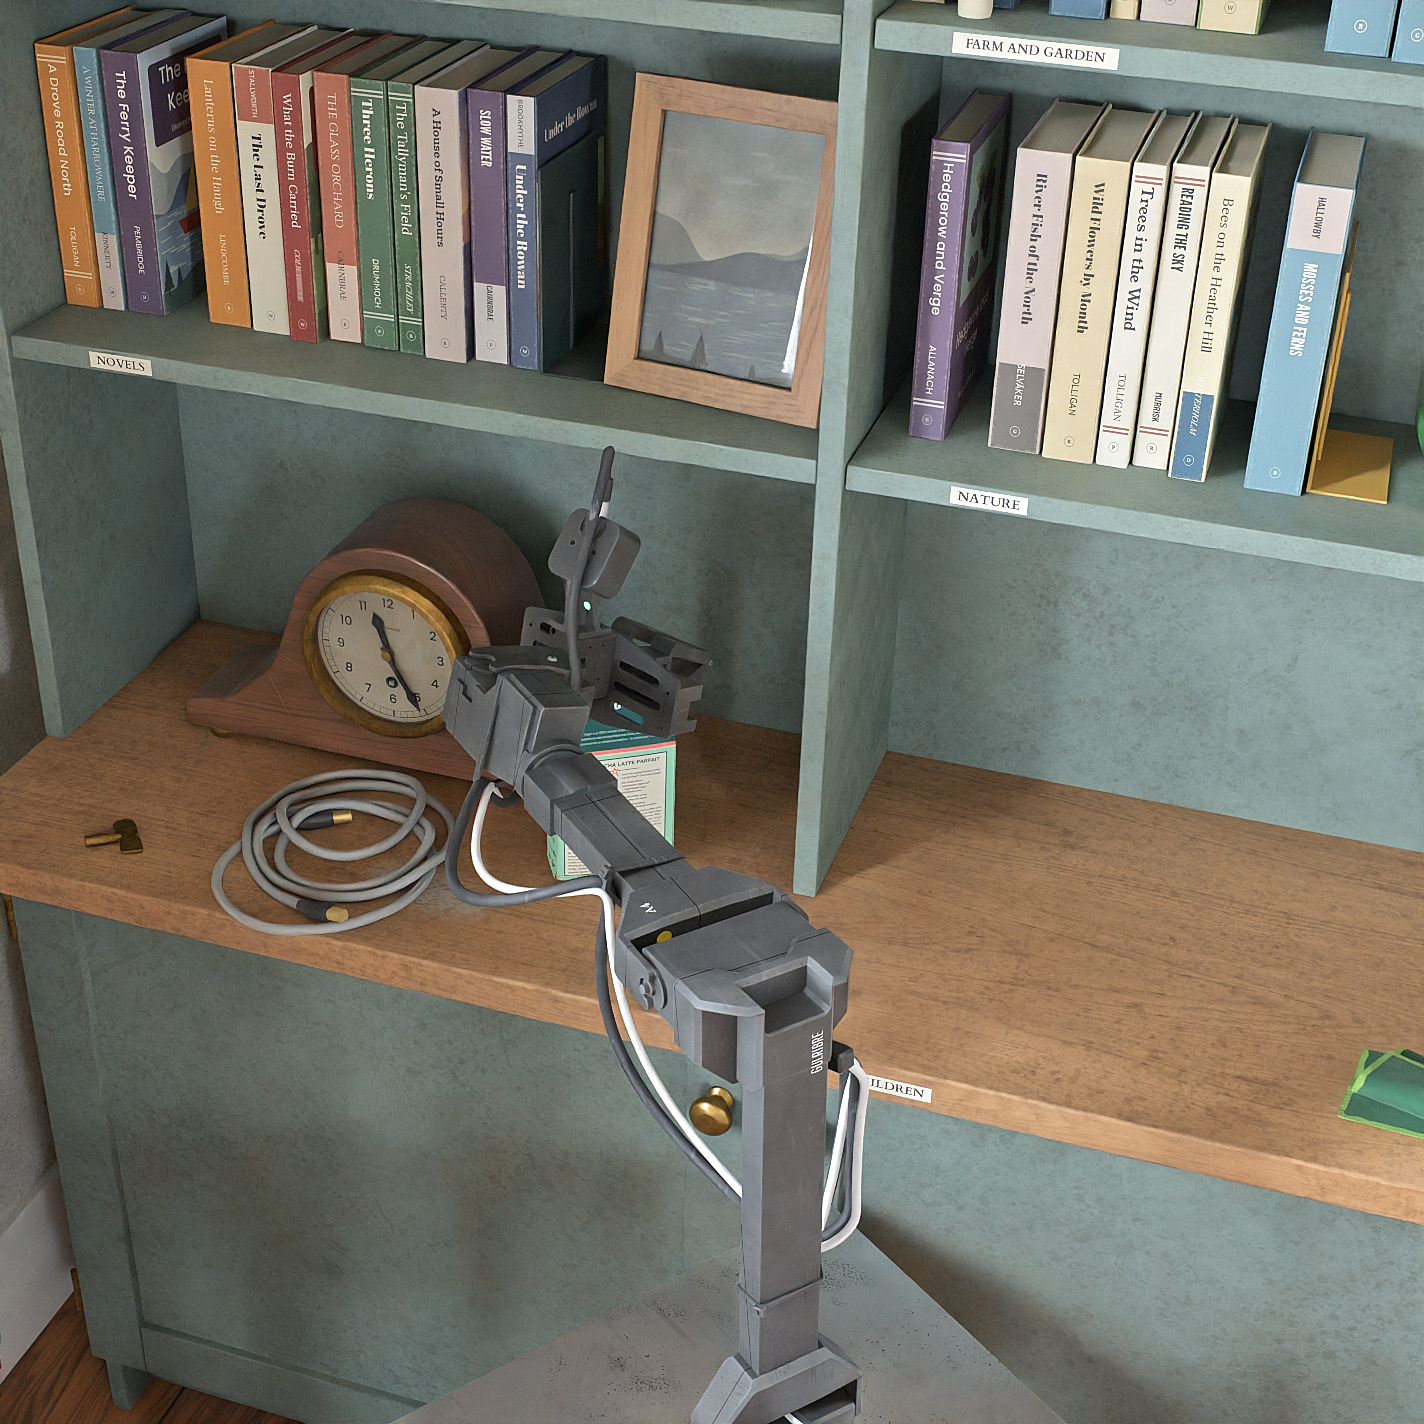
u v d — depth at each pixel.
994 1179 1.571
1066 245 1.357
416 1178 1.767
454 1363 1.868
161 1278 1.940
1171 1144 1.380
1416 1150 1.367
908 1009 1.478
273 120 1.504
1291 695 1.631
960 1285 1.633
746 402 1.469
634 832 1.224
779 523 1.698
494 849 1.631
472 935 1.537
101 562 1.755
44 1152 2.146
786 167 1.423
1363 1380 1.554
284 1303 1.902
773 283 1.448
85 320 1.603
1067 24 1.264
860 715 1.628
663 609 1.772
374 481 1.800
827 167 1.401
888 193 1.389
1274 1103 1.403
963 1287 1.633
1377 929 1.573
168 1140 1.843
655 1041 1.477
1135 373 1.384
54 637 1.708
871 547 1.549
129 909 1.577
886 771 1.742
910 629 1.708
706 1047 1.094
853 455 1.433
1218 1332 1.575
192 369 1.538
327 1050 1.726
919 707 1.740
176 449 1.837
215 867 1.588
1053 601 1.656
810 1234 1.170
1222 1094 1.410
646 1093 1.295
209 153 1.536
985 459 1.426
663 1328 1.477
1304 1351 1.558
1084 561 1.631
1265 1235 1.517
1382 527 1.353
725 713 1.803
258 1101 1.782
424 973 1.515
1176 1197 1.525
